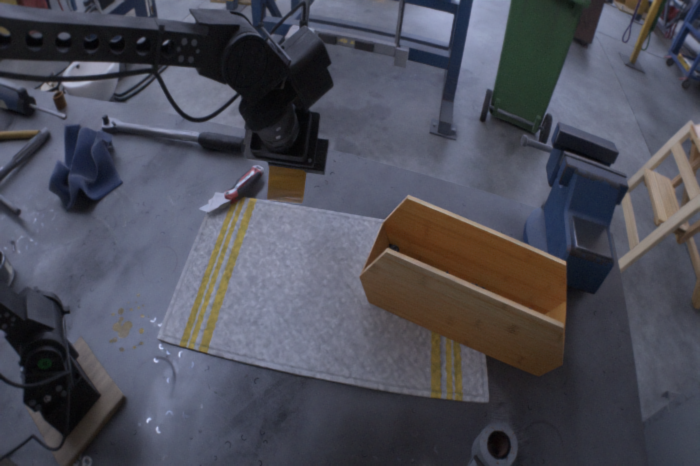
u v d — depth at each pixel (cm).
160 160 92.6
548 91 232.8
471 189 91.3
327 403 61.1
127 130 97.6
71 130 87.3
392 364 65.0
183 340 65.3
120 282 71.6
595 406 60.4
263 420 58.8
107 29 31.1
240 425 58.0
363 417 59.9
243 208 83.9
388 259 62.6
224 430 57.3
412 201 68.8
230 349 65.0
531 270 65.8
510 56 231.6
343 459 55.9
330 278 74.5
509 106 252.9
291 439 57.3
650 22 332.1
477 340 65.0
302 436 57.7
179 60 37.4
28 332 42.3
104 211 82.1
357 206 86.2
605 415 59.3
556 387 63.0
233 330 67.2
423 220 70.3
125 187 86.8
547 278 65.1
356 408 60.8
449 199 88.9
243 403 60.1
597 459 54.8
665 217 167.6
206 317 68.3
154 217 81.8
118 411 56.9
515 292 70.4
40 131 95.0
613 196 66.6
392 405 61.3
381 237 74.3
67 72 210.7
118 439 54.2
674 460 60.8
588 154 74.7
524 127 256.8
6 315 38.8
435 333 68.6
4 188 85.3
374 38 248.8
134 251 76.2
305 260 76.7
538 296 68.4
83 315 66.5
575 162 68.5
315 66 46.7
